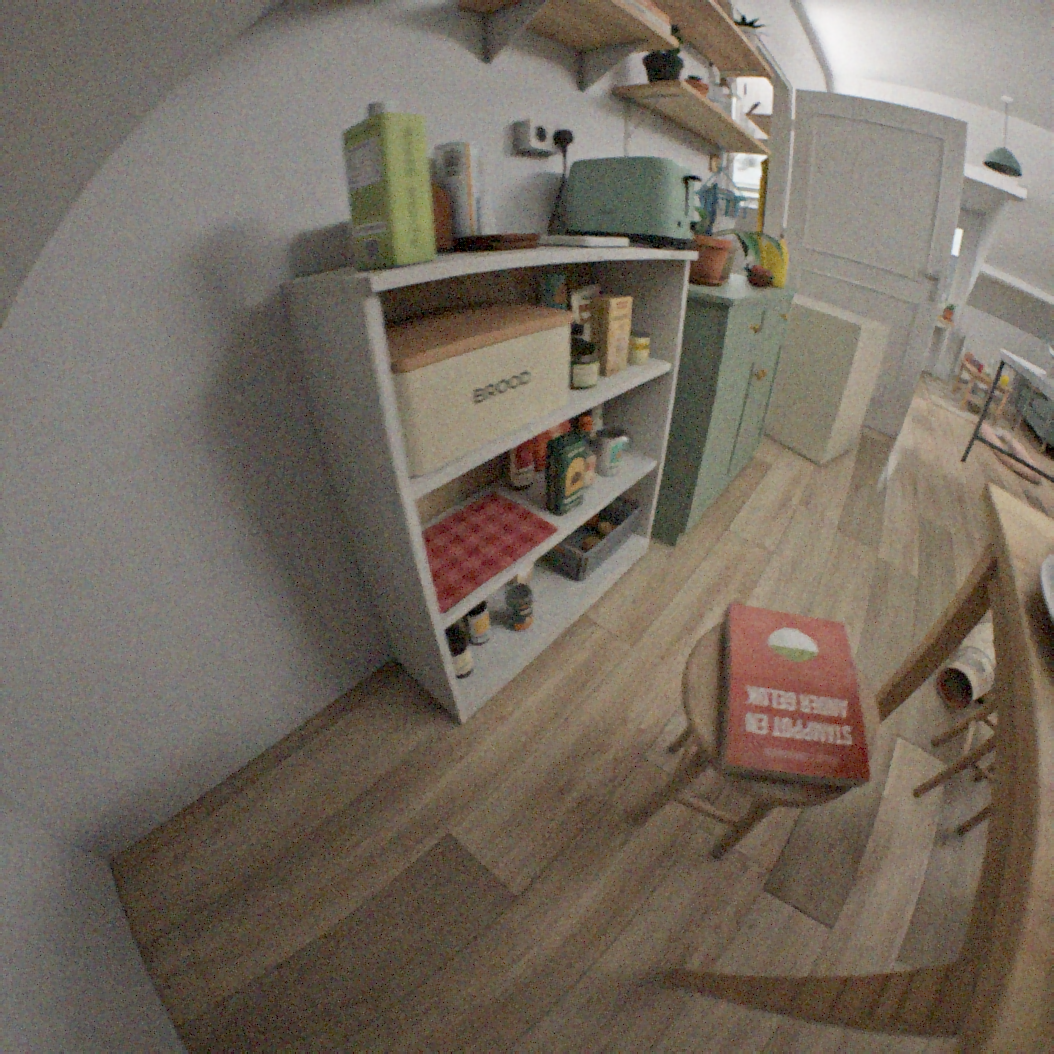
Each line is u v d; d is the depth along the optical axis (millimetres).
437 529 924
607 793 805
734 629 548
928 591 1152
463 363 550
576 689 1010
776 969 466
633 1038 413
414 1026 437
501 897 644
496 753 887
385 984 497
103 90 125
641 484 1241
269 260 490
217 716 726
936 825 586
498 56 521
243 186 403
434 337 552
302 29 303
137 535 502
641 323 981
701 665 538
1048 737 121
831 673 475
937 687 867
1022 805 109
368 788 814
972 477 1786
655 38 505
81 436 386
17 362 276
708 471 1293
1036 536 261
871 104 1142
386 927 586
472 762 870
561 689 1012
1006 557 251
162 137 283
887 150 1256
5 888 224
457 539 897
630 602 1219
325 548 799
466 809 787
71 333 323
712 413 1075
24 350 279
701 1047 378
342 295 412
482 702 976
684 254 759
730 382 1125
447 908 624
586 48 590
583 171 695
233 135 349
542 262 510
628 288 952
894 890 512
